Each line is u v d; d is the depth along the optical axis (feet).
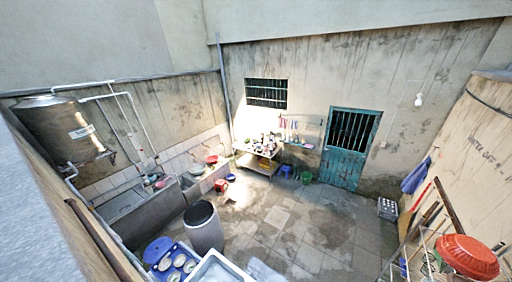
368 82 8.674
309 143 12.295
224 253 8.791
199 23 11.968
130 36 8.845
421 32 6.919
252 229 9.951
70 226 1.758
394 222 10.029
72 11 7.023
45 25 6.544
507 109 4.657
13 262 0.756
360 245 8.910
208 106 13.462
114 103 8.310
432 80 7.391
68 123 5.977
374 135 9.708
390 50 7.670
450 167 6.448
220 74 13.736
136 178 10.052
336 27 8.161
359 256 8.432
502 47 6.050
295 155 13.527
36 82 6.681
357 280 7.548
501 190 4.183
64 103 5.824
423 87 7.650
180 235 9.774
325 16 8.369
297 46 9.699
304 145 12.106
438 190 6.673
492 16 5.747
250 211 11.112
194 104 12.288
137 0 8.739
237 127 15.721
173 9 10.303
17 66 6.239
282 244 9.101
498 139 4.676
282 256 8.558
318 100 10.488
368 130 18.821
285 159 14.319
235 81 13.323
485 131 5.220
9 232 0.893
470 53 6.496
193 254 7.013
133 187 9.866
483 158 5.008
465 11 5.990
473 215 4.800
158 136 10.582
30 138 6.394
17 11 5.981
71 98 6.149
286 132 12.951
